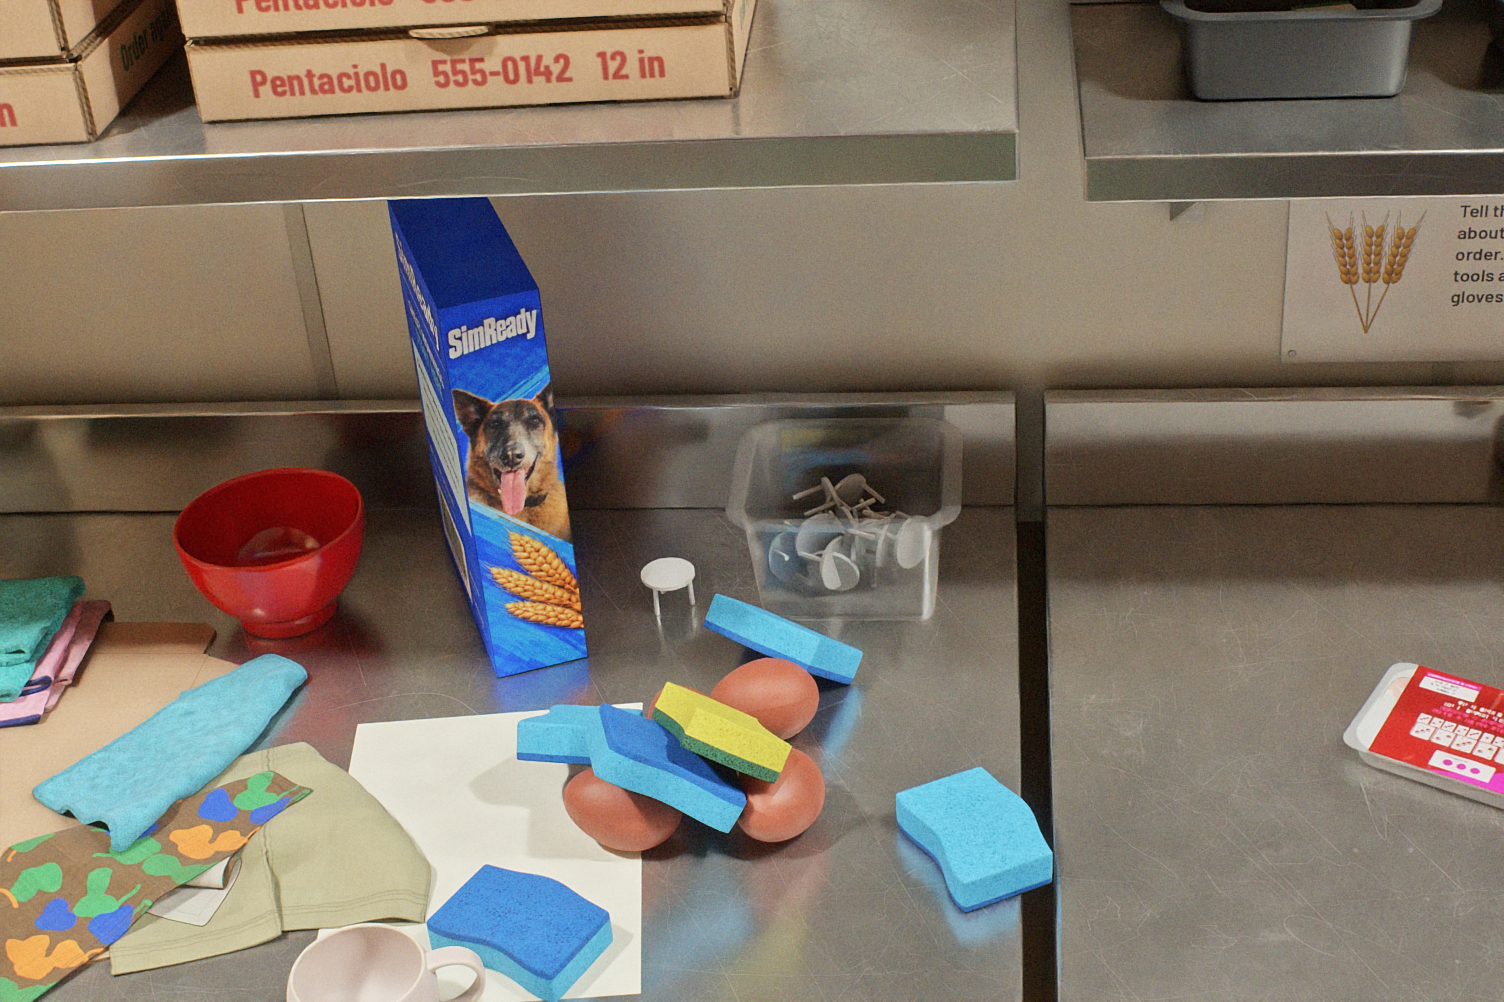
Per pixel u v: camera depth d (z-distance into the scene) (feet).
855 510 5.378
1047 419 5.560
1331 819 4.544
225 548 5.576
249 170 3.906
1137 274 5.457
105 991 4.381
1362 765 4.688
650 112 3.901
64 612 5.465
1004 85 3.884
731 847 4.625
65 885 4.617
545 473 4.979
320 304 5.768
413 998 4.042
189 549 5.435
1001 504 5.715
